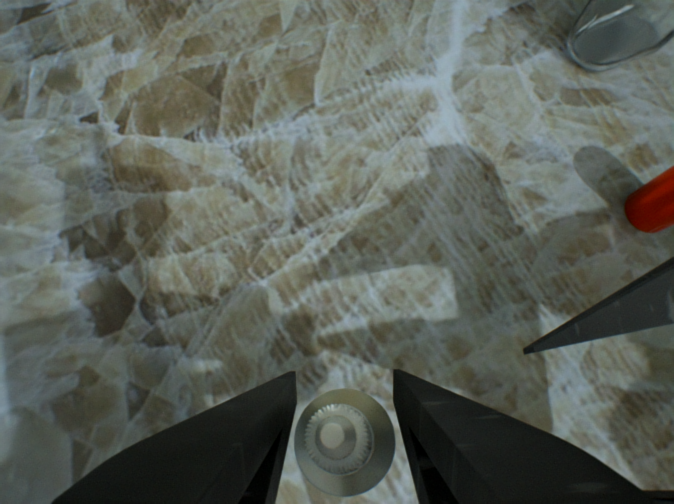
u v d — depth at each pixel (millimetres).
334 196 293
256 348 264
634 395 271
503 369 270
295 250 281
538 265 289
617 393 271
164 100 303
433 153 305
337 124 306
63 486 239
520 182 304
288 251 281
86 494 71
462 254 288
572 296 285
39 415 248
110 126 295
